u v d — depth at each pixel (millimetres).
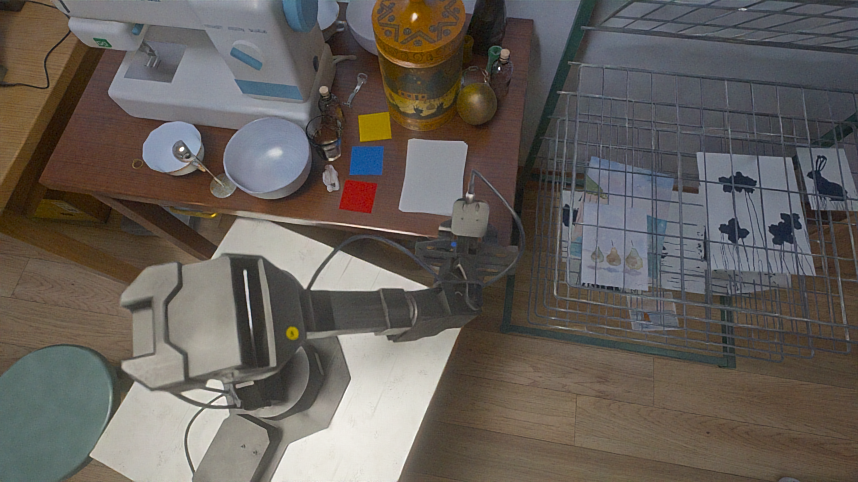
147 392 744
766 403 1331
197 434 718
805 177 940
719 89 1044
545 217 1566
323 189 805
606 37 960
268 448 665
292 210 793
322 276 800
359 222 780
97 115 883
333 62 843
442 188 790
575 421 1338
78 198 1500
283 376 663
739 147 1227
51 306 1532
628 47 975
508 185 792
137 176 831
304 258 813
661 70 1019
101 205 1599
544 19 943
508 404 1361
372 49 855
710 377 1363
